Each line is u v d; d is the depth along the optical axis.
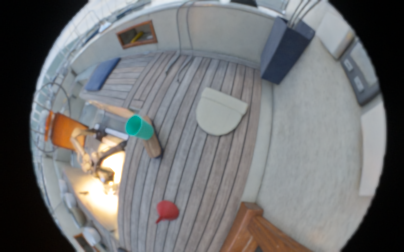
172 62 0.554
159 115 0.478
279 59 0.314
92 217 0.303
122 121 0.930
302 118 0.253
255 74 0.535
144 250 0.288
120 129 0.908
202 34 0.476
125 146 0.693
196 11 0.329
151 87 0.522
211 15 0.346
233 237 0.281
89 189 0.560
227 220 0.361
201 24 0.410
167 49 0.616
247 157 0.428
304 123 0.240
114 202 0.685
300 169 0.213
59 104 0.530
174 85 0.518
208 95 0.468
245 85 0.513
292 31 0.173
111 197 0.726
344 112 0.094
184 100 0.494
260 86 0.513
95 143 0.872
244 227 0.280
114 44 0.517
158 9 0.300
